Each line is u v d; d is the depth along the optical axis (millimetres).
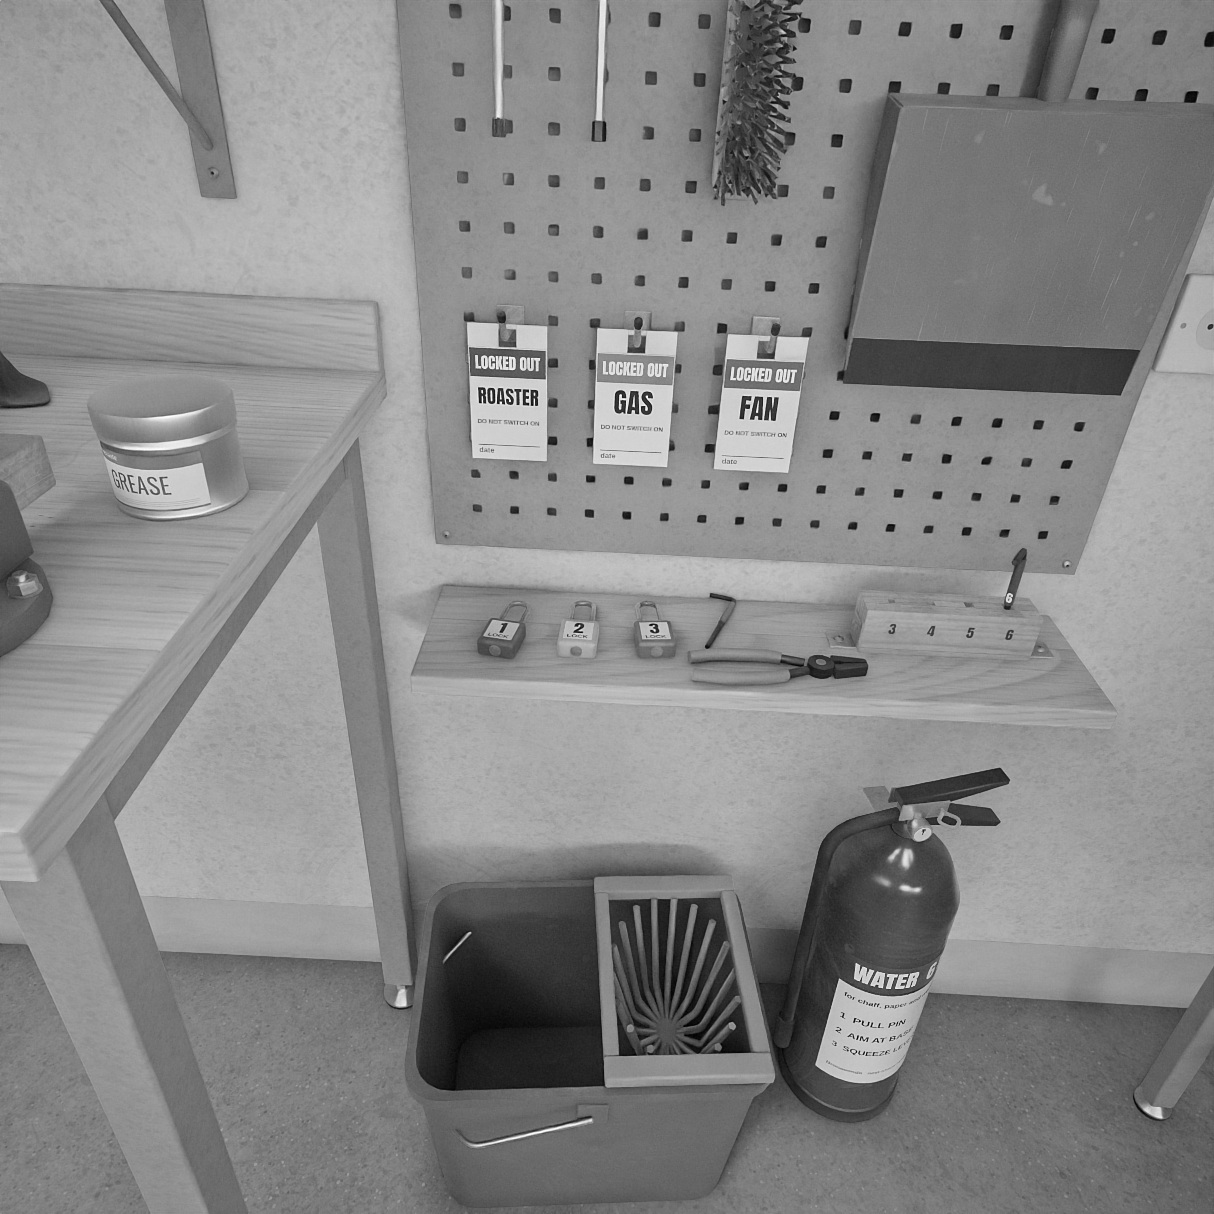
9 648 453
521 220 773
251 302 817
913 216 710
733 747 1104
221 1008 1278
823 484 892
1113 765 1097
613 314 812
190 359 847
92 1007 495
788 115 725
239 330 830
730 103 697
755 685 856
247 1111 1159
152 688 454
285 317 822
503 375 815
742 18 666
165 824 1211
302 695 1085
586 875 1234
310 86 746
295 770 1151
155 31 730
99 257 824
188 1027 1252
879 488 892
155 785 1173
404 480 930
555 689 851
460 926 1155
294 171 780
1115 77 704
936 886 972
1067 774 1107
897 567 963
